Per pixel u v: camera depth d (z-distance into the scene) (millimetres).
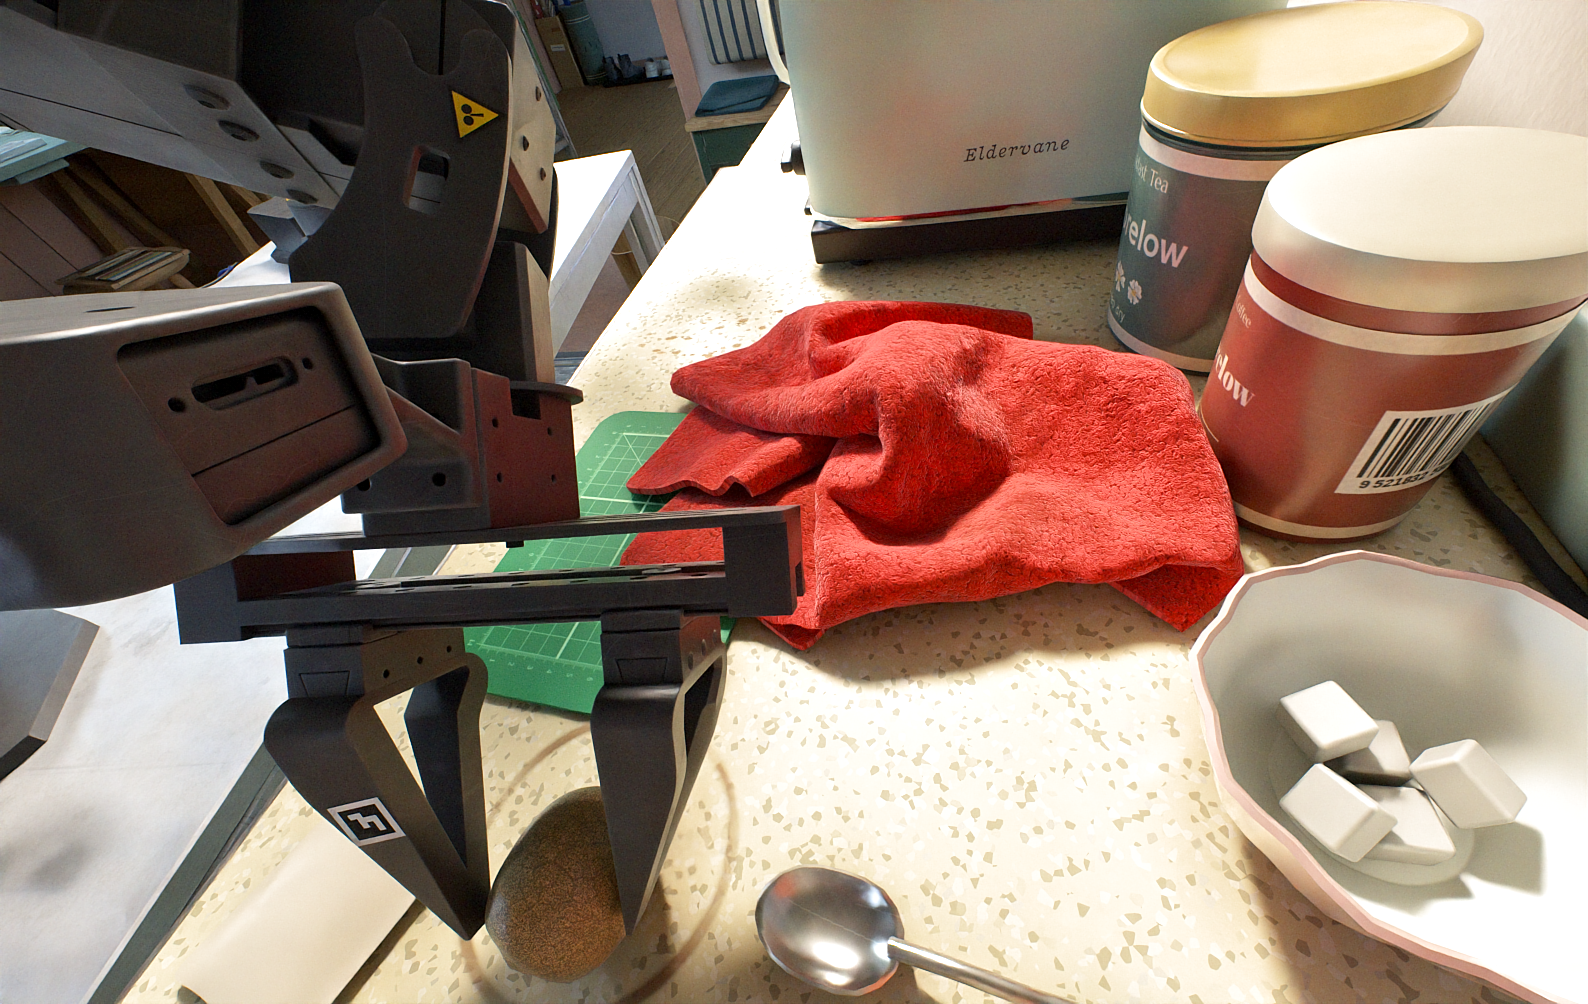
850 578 242
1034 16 334
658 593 150
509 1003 193
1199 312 302
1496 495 254
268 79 135
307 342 85
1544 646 173
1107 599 250
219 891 231
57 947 281
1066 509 253
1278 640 200
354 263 134
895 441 255
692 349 421
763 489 284
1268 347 214
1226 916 179
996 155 384
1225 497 240
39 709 360
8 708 364
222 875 235
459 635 189
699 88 2313
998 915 187
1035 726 222
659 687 147
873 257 446
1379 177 198
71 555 62
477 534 133
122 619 412
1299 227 189
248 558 159
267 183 164
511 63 144
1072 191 394
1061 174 388
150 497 65
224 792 317
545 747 247
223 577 155
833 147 398
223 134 142
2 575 62
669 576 155
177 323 67
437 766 182
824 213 437
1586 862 162
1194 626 237
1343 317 190
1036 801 206
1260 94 238
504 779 241
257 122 135
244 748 332
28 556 62
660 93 4332
